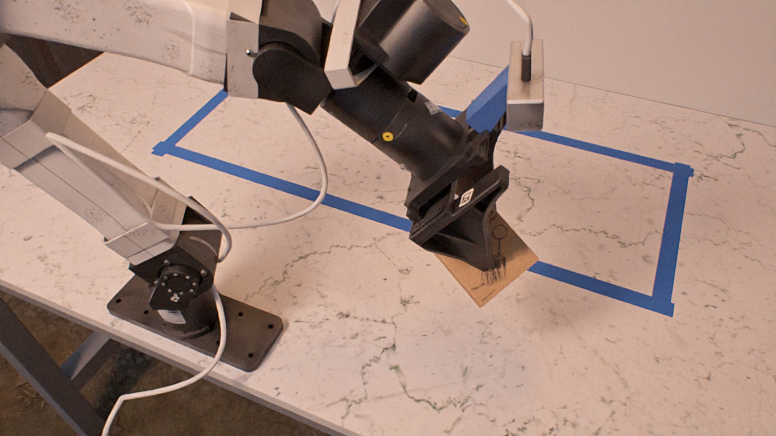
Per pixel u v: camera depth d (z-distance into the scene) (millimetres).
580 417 568
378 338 632
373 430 559
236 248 724
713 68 878
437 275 693
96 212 490
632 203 780
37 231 745
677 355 616
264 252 720
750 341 628
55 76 1677
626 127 900
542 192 796
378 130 439
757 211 769
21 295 737
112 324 645
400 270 699
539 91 387
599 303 664
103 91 973
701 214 765
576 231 744
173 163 841
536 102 380
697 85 905
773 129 896
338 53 389
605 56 933
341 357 615
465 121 440
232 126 903
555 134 888
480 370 604
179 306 566
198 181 813
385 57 402
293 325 644
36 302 731
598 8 887
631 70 932
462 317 651
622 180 813
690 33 858
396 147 447
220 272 697
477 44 1012
